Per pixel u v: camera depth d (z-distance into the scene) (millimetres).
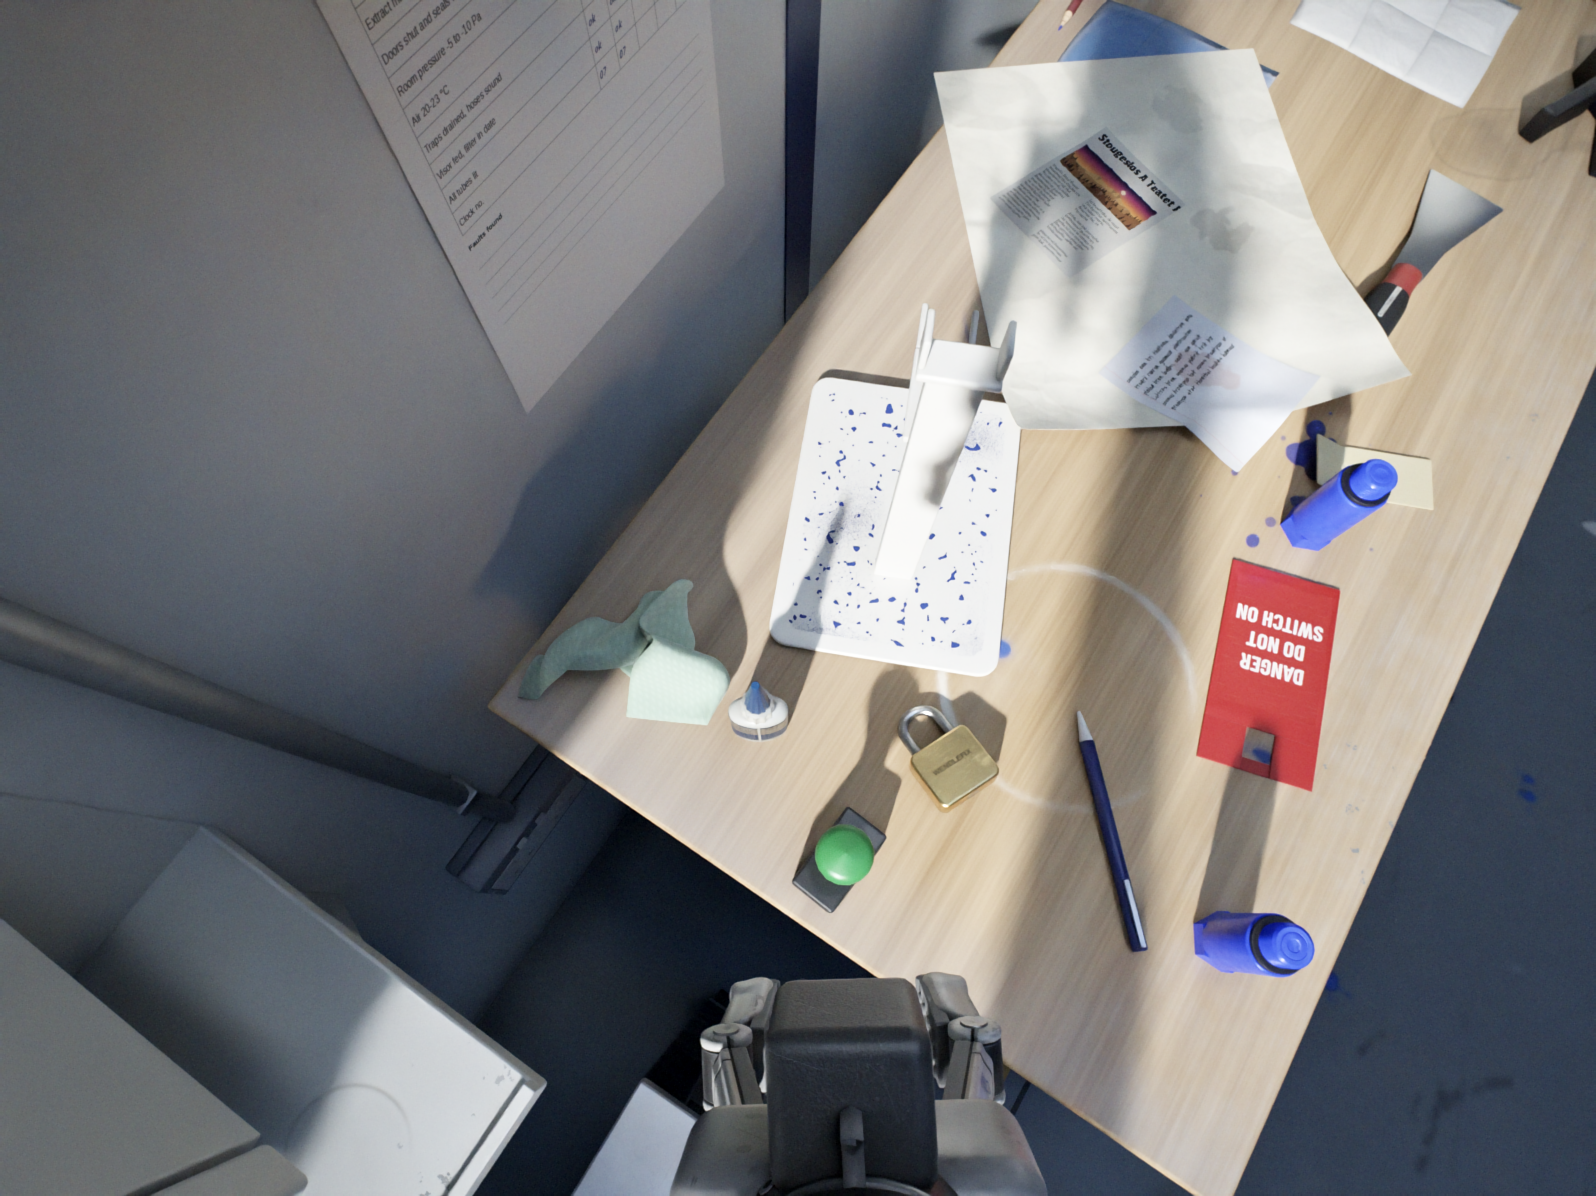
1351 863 491
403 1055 430
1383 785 505
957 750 491
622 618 531
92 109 249
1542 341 598
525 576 635
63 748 362
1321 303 592
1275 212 628
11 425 276
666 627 500
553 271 468
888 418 566
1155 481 563
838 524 543
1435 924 1325
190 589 374
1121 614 535
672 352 643
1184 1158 446
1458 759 1401
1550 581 1496
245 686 438
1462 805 1379
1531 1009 1289
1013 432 564
